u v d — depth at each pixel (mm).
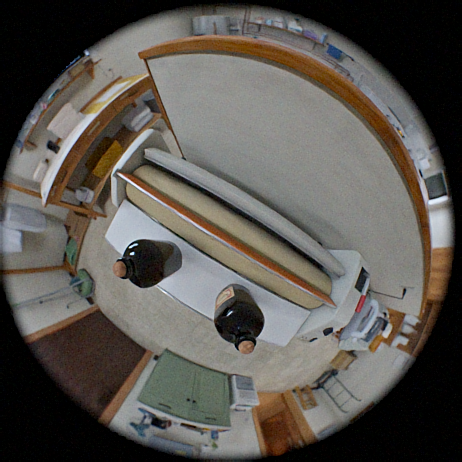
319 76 66
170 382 643
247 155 391
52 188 380
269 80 126
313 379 1078
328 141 179
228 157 458
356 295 268
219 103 232
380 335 258
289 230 312
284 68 88
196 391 647
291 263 334
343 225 374
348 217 322
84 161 904
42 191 333
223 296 291
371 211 222
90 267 1163
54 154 372
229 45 65
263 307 360
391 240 206
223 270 367
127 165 310
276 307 361
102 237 1212
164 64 121
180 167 323
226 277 365
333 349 1160
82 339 515
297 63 64
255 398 692
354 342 359
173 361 944
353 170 187
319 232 548
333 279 357
